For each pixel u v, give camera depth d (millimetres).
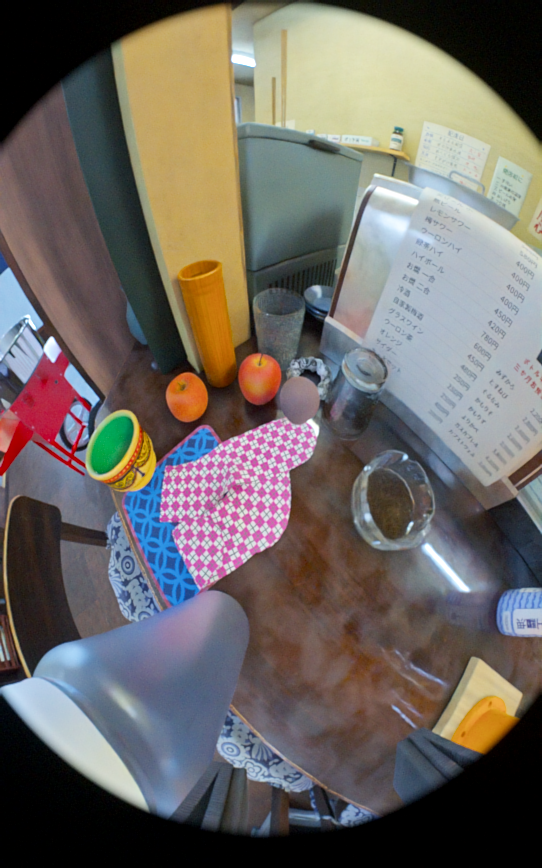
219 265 209
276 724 112
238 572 204
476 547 190
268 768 163
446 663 120
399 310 228
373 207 192
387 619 168
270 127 178
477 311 150
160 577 192
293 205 310
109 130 79
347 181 339
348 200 384
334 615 177
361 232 218
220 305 236
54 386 727
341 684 134
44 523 272
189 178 155
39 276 204
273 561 211
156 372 361
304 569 206
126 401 327
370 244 218
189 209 182
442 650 131
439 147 465
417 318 213
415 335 224
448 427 229
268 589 195
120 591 379
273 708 123
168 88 68
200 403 278
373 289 246
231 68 76
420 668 127
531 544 141
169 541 215
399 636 154
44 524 271
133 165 123
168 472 257
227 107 113
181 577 195
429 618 158
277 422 301
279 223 321
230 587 196
